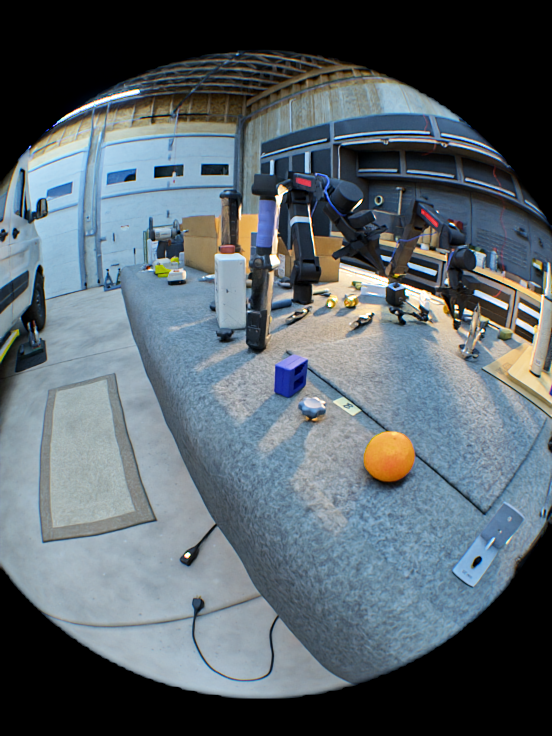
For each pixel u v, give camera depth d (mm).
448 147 1474
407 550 247
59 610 590
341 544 263
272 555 313
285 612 353
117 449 1504
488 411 443
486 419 423
